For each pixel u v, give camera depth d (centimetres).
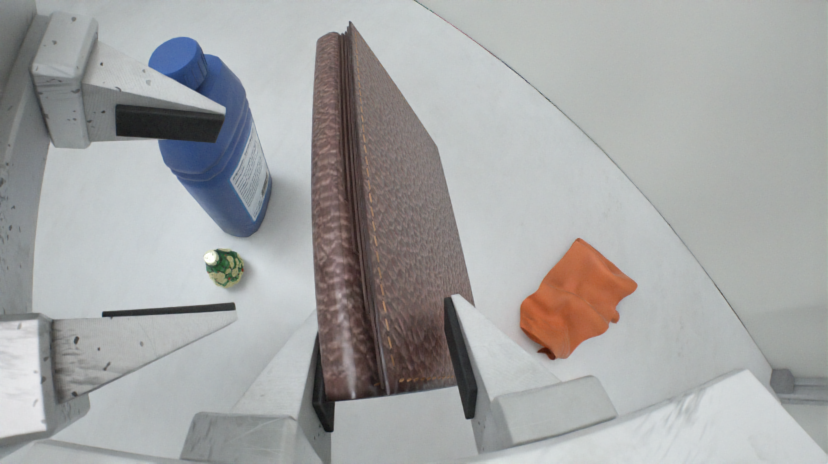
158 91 6.9
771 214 31.9
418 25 46.1
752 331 45.4
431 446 30.6
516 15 39.9
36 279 24.5
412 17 46.4
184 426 25.5
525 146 43.5
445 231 14.2
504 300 36.7
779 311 38.6
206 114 8.0
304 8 42.7
